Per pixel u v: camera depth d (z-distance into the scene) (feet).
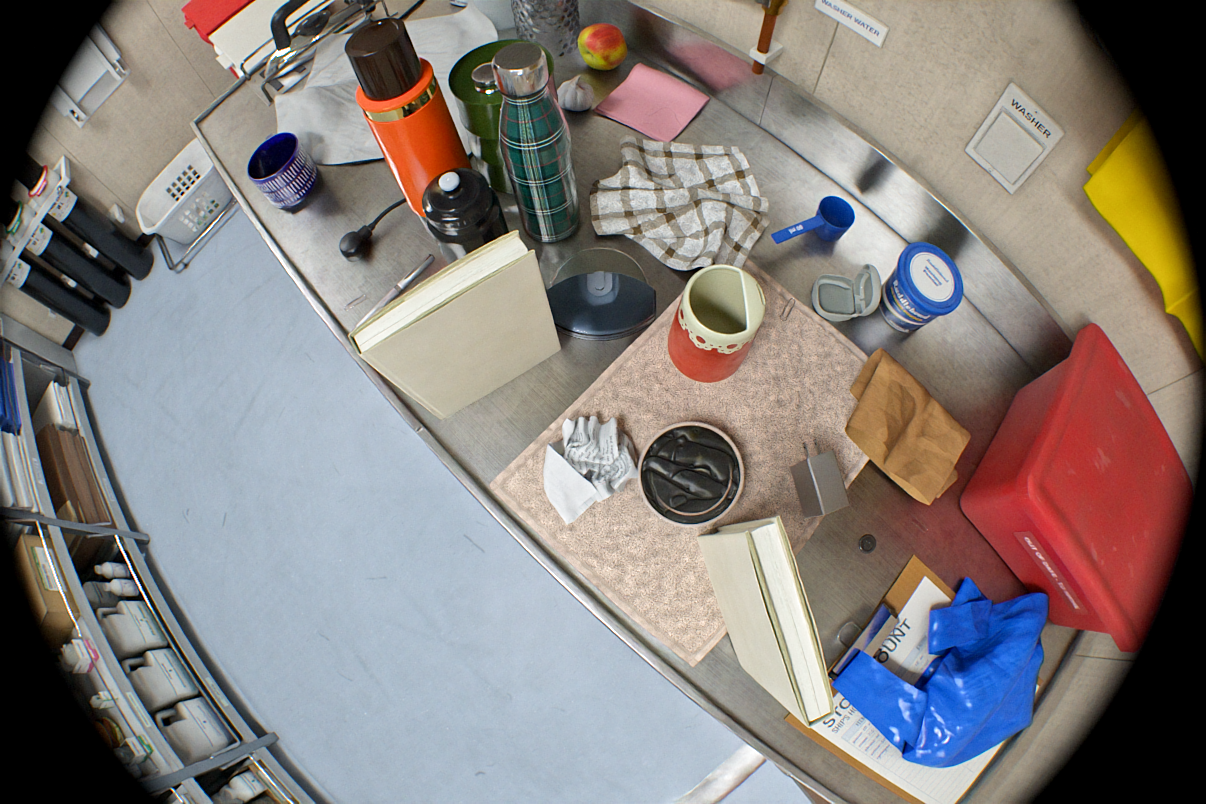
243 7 3.207
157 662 3.536
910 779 1.398
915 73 1.466
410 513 4.785
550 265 2.077
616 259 2.029
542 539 1.783
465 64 1.759
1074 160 1.140
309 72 2.549
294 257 2.157
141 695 3.073
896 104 1.649
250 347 5.358
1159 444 1.201
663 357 1.938
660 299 2.018
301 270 2.134
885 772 1.425
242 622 4.456
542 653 4.380
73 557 3.748
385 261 2.120
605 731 4.135
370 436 5.011
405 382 1.510
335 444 4.999
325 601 4.541
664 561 1.733
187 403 5.197
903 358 1.915
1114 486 1.183
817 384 1.886
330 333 5.351
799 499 1.760
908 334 1.943
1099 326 1.344
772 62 1.964
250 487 4.889
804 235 2.083
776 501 1.773
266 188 2.046
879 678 1.472
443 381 1.645
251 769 3.396
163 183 5.448
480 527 4.732
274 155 2.165
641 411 1.884
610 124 2.282
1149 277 1.093
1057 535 1.158
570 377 1.944
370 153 2.289
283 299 5.510
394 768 4.016
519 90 1.356
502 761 4.057
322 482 4.890
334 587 4.583
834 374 1.894
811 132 2.038
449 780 3.987
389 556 4.669
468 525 4.740
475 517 4.760
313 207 2.234
